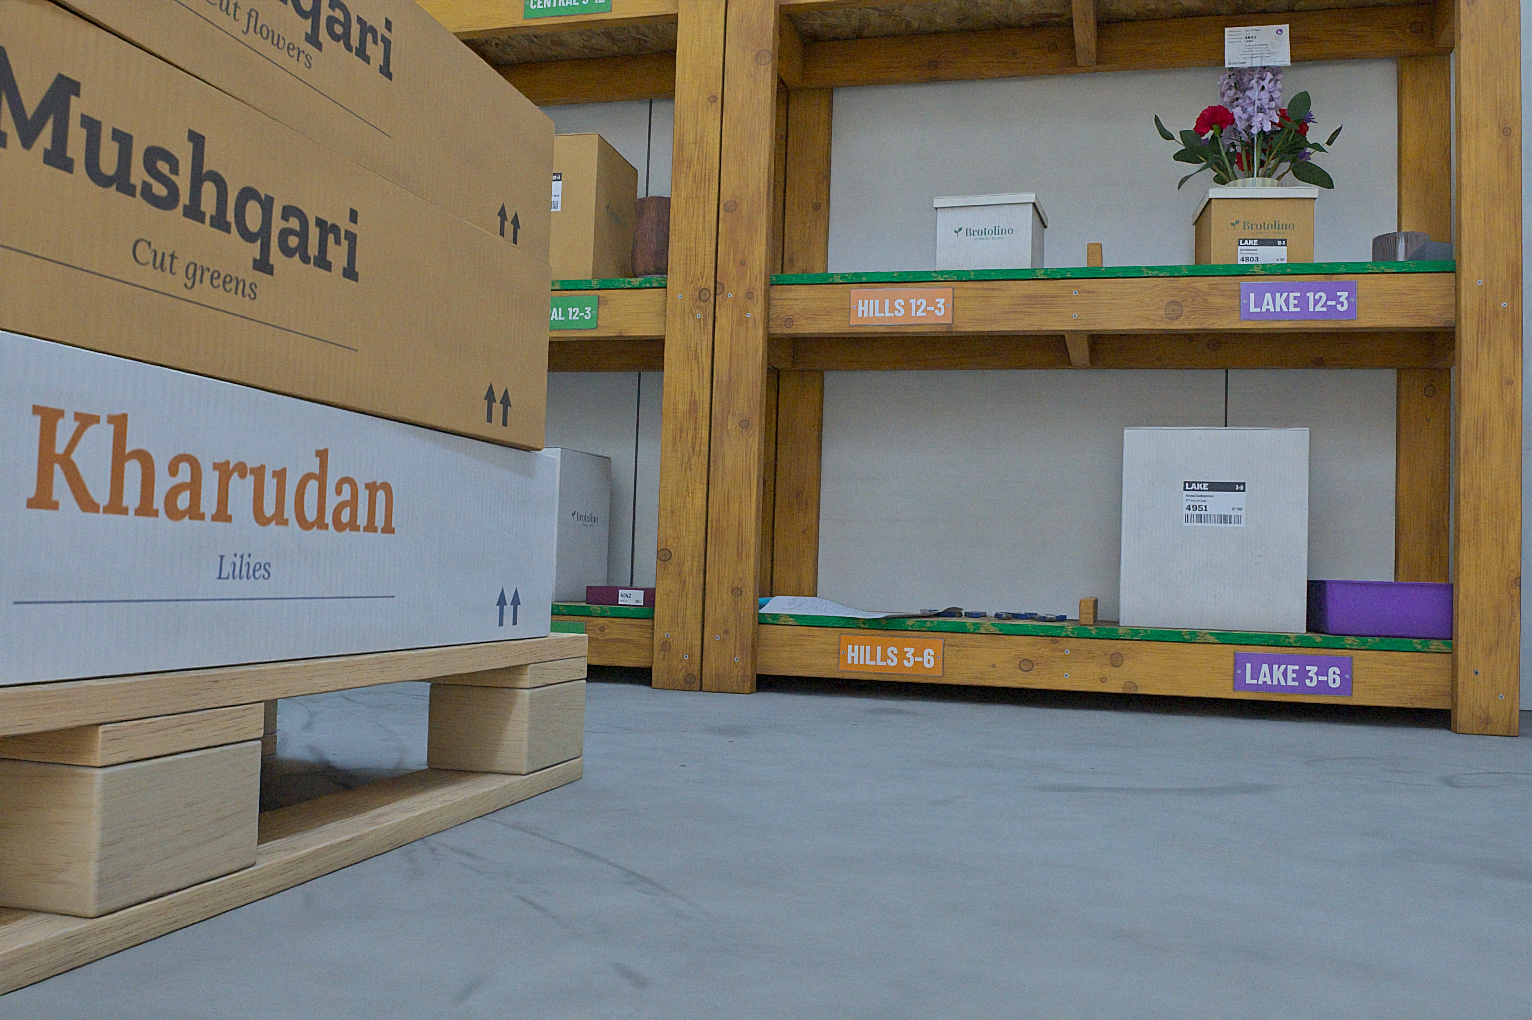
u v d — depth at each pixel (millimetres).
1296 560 2155
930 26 2643
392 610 960
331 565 883
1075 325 2200
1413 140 2467
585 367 2829
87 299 670
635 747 1553
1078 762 1550
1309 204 2210
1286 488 2165
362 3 914
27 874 673
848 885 898
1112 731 1886
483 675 1191
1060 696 2437
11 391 619
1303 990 689
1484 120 2016
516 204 1172
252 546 800
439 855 944
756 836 1055
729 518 2294
